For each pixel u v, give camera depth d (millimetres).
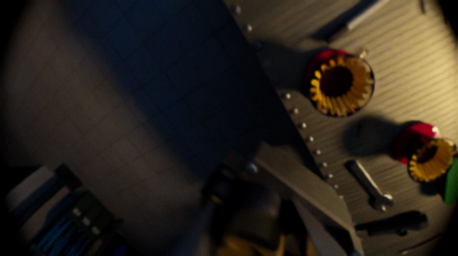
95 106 1564
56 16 1295
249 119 1362
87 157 1843
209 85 1313
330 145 492
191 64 1276
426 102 404
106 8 1215
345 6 364
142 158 1700
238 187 147
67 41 1365
